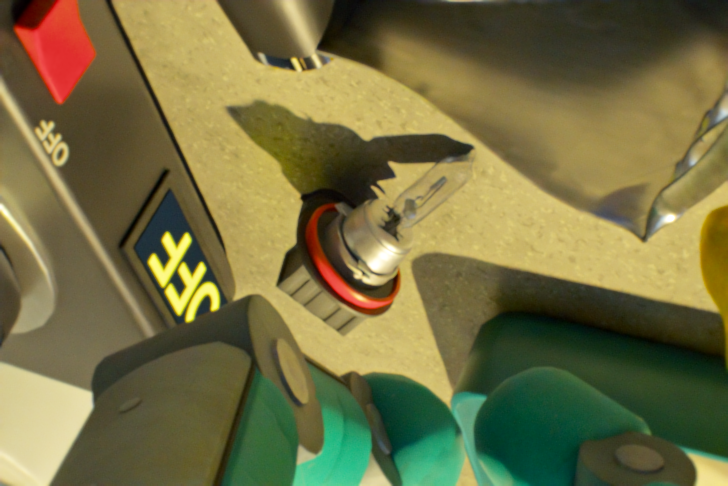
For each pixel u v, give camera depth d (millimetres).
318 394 129
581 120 204
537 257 307
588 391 176
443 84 218
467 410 336
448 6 230
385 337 380
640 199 191
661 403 301
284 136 309
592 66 210
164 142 314
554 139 203
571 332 319
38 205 289
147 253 316
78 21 266
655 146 196
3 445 477
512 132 206
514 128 207
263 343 118
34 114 263
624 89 205
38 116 265
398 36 229
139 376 111
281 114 301
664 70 205
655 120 199
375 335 381
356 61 228
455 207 304
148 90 318
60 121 272
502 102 211
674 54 207
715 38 206
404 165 298
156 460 92
